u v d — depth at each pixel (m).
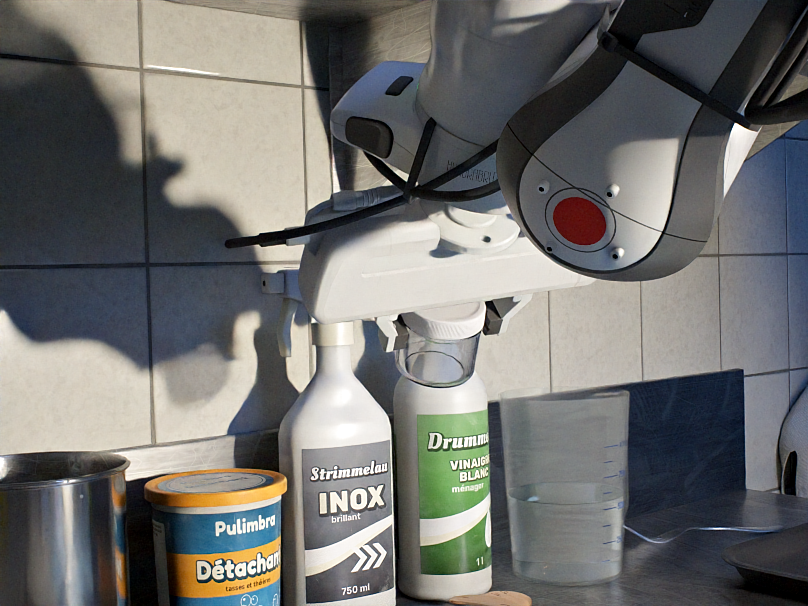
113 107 0.849
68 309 0.826
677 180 0.442
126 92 0.856
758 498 1.311
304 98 0.963
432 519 0.924
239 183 0.920
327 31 0.977
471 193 0.557
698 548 1.086
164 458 0.863
